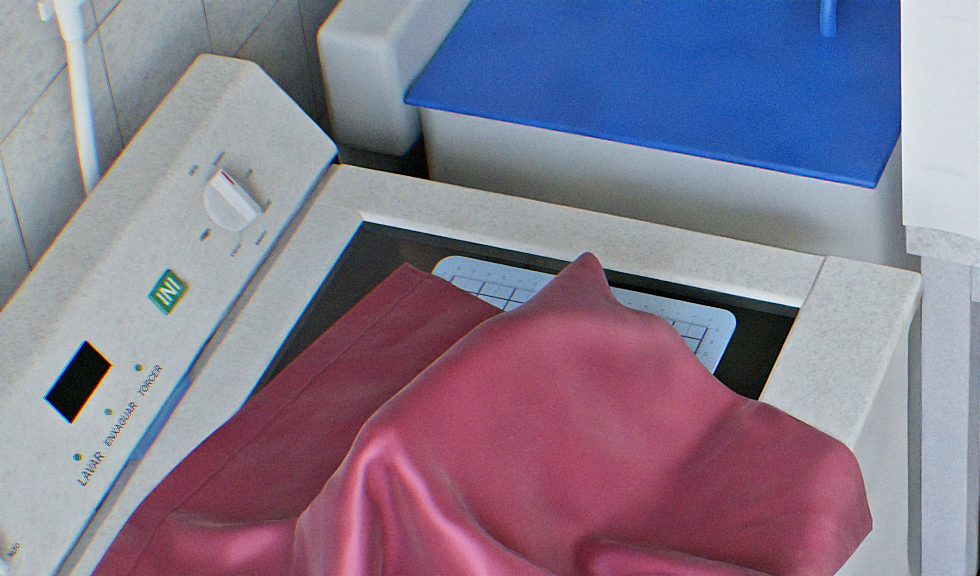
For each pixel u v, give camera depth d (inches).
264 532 60.70
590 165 79.75
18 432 61.19
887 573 74.76
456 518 57.01
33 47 67.32
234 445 63.95
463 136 80.48
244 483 62.97
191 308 66.97
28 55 67.14
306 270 69.04
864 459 68.86
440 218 70.72
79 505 61.83
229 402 65.05
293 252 69.62
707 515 62.07
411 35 80.38
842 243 79.09
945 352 78.25
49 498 61.20
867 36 82.73
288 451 63.85
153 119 69.95
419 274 69.04
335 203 71.22
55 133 69.45
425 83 80.74
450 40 82.54
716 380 65.61
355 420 64.58
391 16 79.97
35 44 67.40
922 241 75.10
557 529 60.75
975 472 82.90
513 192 81.45
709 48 82.17
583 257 64.39
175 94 70.84
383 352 66.55
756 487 62.77
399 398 57.62
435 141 81.22
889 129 79.00
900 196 80.68
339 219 70.71
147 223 66.86
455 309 67.85
